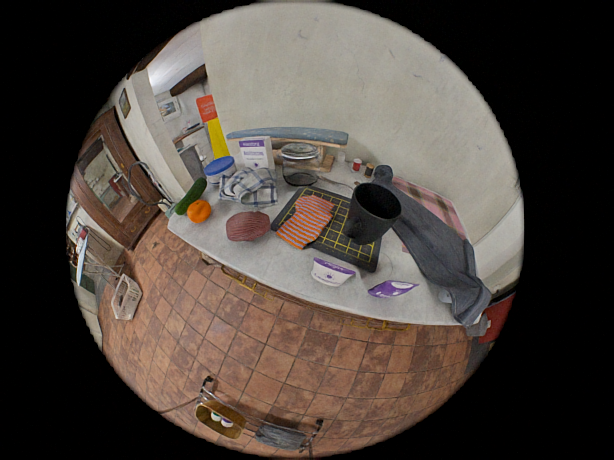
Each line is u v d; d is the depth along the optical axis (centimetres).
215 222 32.2
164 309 88.0
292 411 44.4
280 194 36.6
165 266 116.8
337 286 22.3
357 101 29.7
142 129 60.1
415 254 23.6
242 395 51.6
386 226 17.3
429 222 28.3
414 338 67.2
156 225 157.2
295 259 25.7
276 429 26.8
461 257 20.7
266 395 53.5
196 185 35.4
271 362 71.3
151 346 60.1
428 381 34.9
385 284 16.2
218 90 35.8
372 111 30.4
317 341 80.4
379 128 33.8
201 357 67.6
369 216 17.1
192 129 182.9
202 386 45.9
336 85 27.7
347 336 80.3
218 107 43.2
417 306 17.7
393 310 18.4
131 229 121.5
